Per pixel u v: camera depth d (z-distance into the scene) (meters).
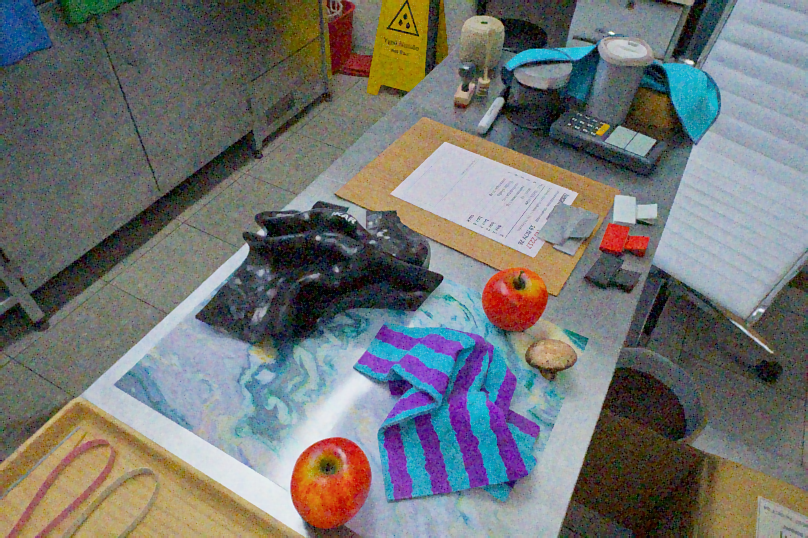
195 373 0.560
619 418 1.076
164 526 0.458
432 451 0.496
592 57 0.891
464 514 0.475
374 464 0.502
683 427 1.251
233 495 0.454
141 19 1.534
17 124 1.350
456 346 0.513
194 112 1.828
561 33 2.381
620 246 0.691
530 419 0.536
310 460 0.444
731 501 1.176
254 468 0.497
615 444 1.134
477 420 0.480
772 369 1.577
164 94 1.695
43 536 0.449
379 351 0.576
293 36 2.170
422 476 0.490
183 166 1.875
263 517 0.443
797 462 1.451
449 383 0.524
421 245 0.637
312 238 0.598
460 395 0.499
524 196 0.758
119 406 0.535
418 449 0.501
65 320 1.687
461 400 0.493
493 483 0.478
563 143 0.852
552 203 0.750
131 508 0.467
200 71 1.785
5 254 1.449
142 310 1.720
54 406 1.496
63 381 1.547
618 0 1.721
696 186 1.516
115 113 1.571
